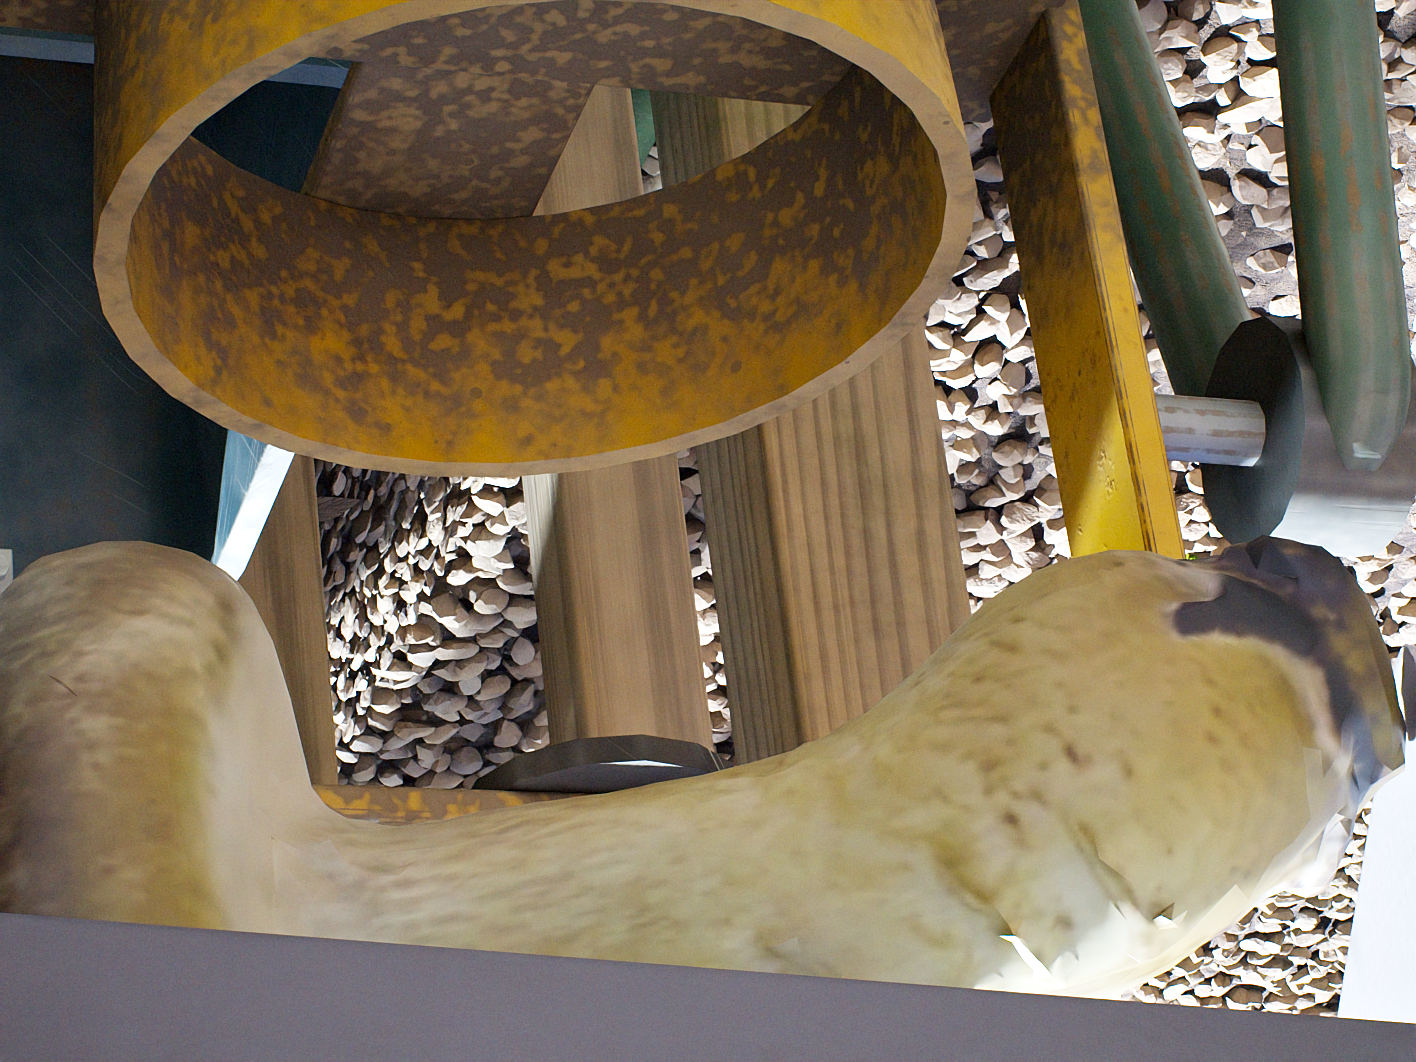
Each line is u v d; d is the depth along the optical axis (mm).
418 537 2198
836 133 973
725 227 994
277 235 977
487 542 2211
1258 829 144
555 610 1202
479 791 806
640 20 943
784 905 144
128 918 136
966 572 2336
